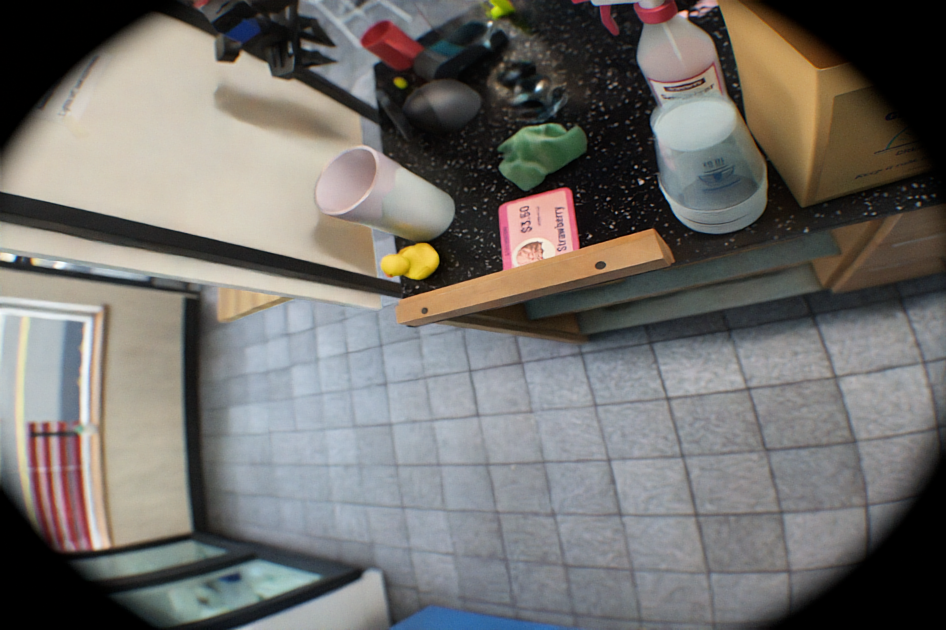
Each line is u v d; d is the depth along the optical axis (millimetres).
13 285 1956
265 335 2304
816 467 953
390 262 651
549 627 1184
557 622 1214
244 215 623
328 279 686
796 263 701
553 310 935
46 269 2112
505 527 1373
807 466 965
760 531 989
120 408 2233
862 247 600
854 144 299
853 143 297
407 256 680
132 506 2093
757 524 997
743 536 1007
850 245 597
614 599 1143
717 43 498
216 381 2525
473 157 692
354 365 1883
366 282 747
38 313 2122
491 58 709
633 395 1233
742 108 475
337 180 635
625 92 563
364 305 768
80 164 447
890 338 913
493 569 1367
